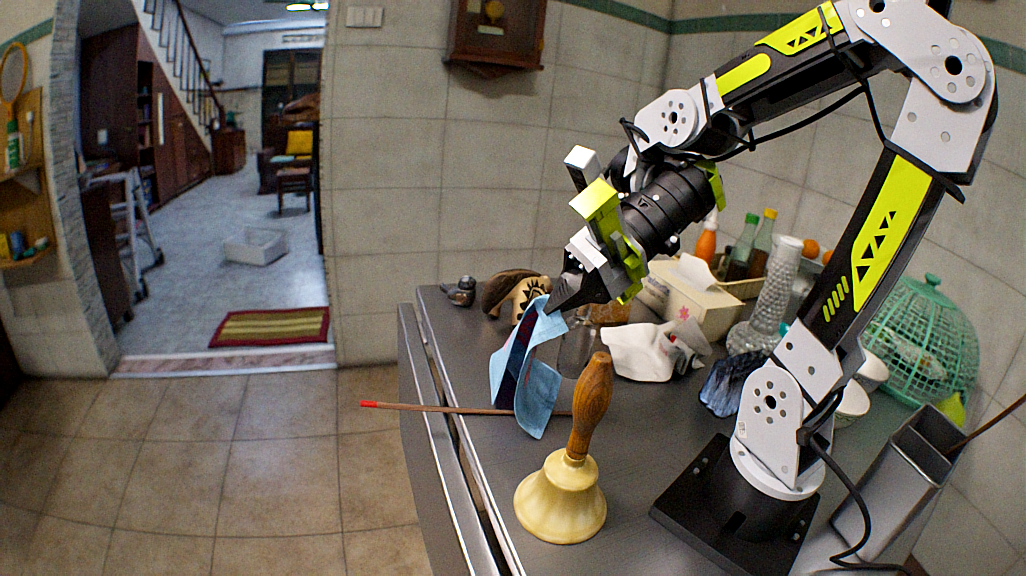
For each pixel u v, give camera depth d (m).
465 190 1.467
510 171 1.495
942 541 0.491
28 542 0.380
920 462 0.236
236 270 2.292
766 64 0.226
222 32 6.031
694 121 0.303
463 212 1.503
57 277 0.907
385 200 1.376
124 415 1.032
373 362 1.644
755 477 0.251
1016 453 0.346
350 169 1.282
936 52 0.108
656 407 0.451
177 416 1.130
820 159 0.932
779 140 1.062
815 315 0.221
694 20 1.292
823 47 0.180
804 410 0.231
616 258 0.370
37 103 0.603
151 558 0.631
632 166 0.387
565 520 0.284
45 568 0.366
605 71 1.434
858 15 0.148
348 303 1.491
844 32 0.162
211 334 1.631
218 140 4.989
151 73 2.803
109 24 1.998
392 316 1.584
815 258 0.894
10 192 0.648
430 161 1.372
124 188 2.905
